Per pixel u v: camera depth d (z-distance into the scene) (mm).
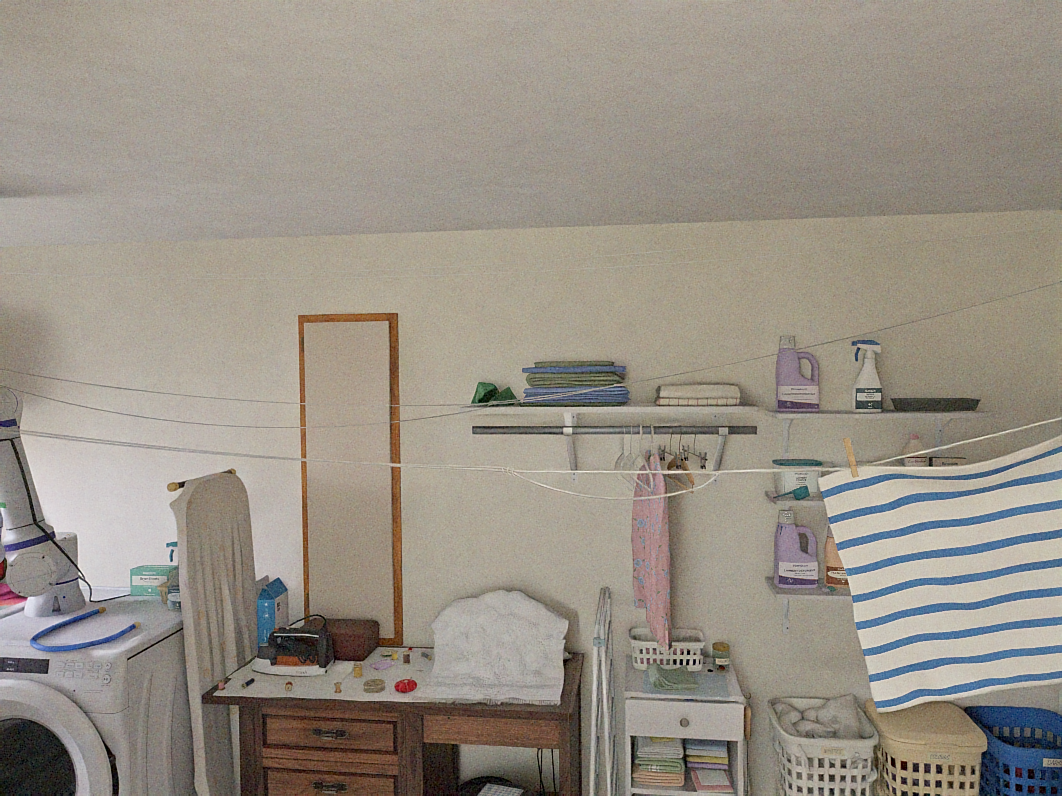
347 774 2615
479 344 3126
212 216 2797
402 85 1554
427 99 1634
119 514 3361
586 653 3114
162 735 2680
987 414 2654
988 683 1371
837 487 1391
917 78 1544
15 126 1782
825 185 2423
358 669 2775
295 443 3244
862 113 1750
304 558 3238
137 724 2546
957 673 1382
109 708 2450
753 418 2996
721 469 3018
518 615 2796
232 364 3268
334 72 1484
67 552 2858
